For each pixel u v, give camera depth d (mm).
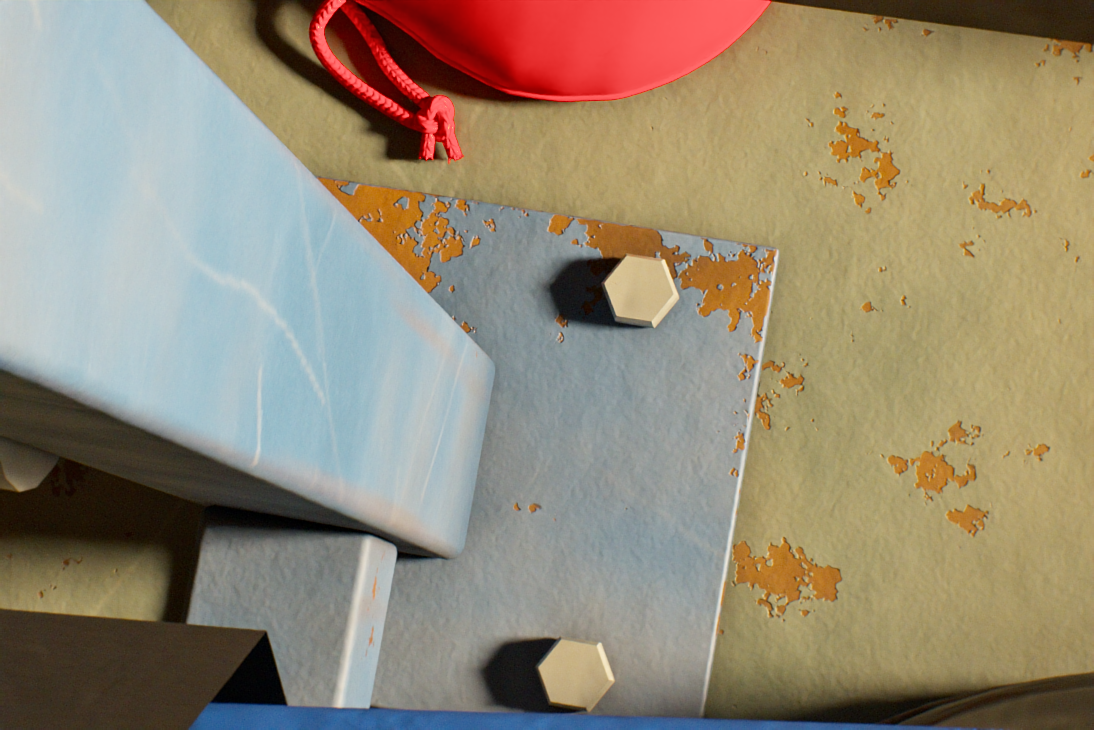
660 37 582
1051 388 578
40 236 269
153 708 50
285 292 377
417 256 591
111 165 288
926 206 586
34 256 268
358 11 602
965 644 572
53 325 277
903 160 588
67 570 594
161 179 308
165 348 320
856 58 592
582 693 568
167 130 307
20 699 50
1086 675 528
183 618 504
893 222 586
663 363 582
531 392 584
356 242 419
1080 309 579
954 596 573
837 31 594
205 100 321
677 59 586
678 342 582
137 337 308
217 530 506
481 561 580
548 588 578
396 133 601
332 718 53
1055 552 573
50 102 265
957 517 576
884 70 591
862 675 573
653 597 575
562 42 583
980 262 583
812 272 586
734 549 580
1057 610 571
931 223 585
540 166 596
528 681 575
